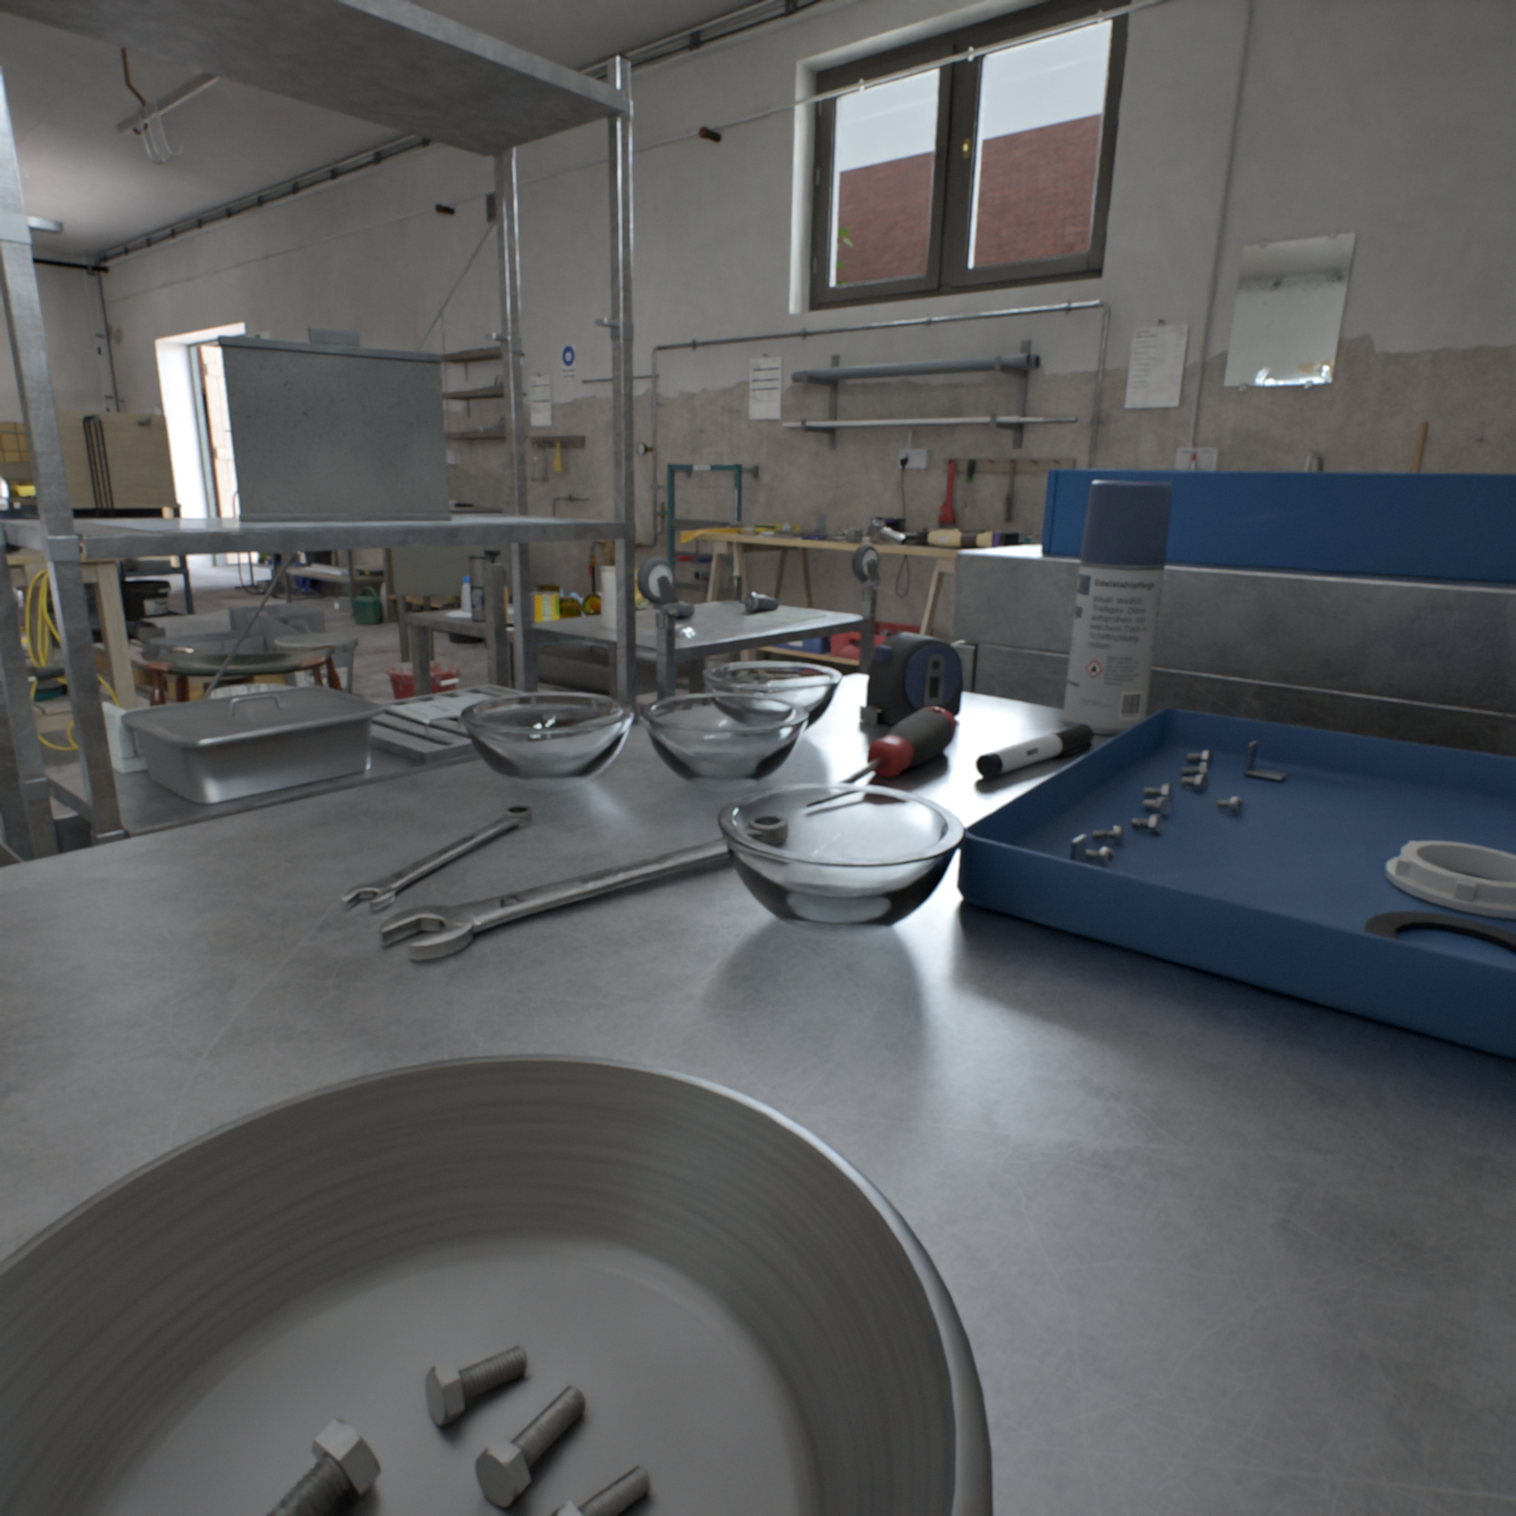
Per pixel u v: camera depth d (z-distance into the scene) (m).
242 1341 0.216
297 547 1.450
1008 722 0.832
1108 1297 0.243
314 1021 0.357
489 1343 0.222
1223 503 1.068
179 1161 0.219
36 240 9.951
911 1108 0.315
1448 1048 0.356
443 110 1.750
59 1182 0.274
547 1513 0.186
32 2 1.375
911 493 4.654
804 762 0.700
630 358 1.875
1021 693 1.193
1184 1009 0.378
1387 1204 0.277
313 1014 0.362
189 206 8.535
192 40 1.486
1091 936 0.432
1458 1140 0.305
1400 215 3.260
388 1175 0.244
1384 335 3.349
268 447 1.609
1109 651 0.778
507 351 2.075
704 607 2.811
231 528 1.433
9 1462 0.174
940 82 4.327
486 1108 0.254
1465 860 0.509
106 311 10.751
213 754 1.446
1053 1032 0.360
